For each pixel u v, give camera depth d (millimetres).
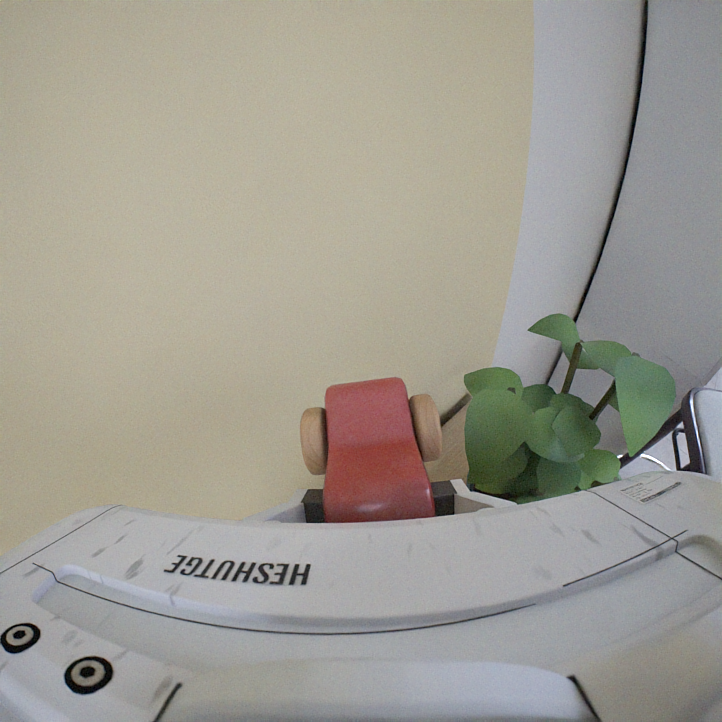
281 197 146
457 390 456
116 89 72
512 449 145
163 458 183
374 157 164
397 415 135
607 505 63
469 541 63
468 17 131
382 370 294
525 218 315
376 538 69
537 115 228
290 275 176
